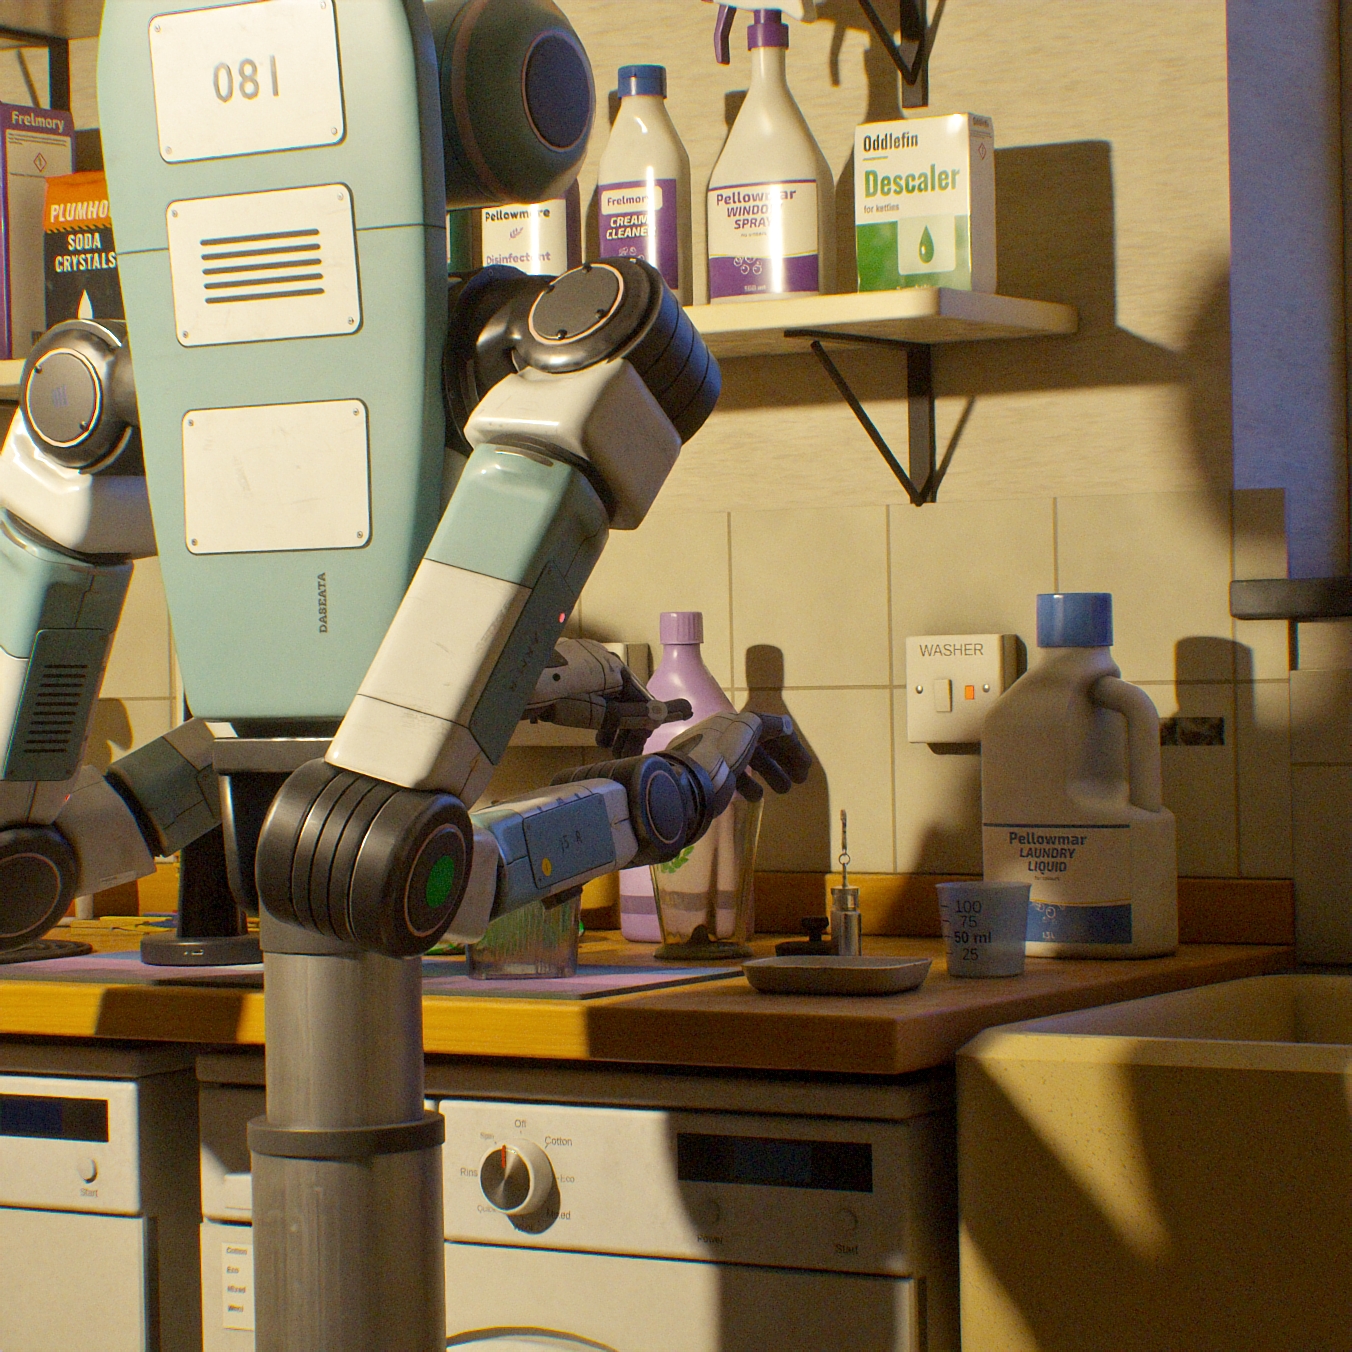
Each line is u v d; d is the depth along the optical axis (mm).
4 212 3448
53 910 2640
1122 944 2859
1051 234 3082
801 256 3031
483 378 2311
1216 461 3008
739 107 3236
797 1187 2549
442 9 2394
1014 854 2907
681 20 3266
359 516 2318
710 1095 2587
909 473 3147
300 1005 2360
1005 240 3104
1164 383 3031
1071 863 2875
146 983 2828
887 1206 2513
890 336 3054
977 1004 2543
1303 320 3115
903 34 3143
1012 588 3096
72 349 2479
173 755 2687
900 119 2991
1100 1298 2419
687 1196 2596
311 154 2316
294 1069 2363
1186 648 3015
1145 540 3032
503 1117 2676
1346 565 3182
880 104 3164
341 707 2329
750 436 3237
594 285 2277
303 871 2151
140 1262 2863
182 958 2934
